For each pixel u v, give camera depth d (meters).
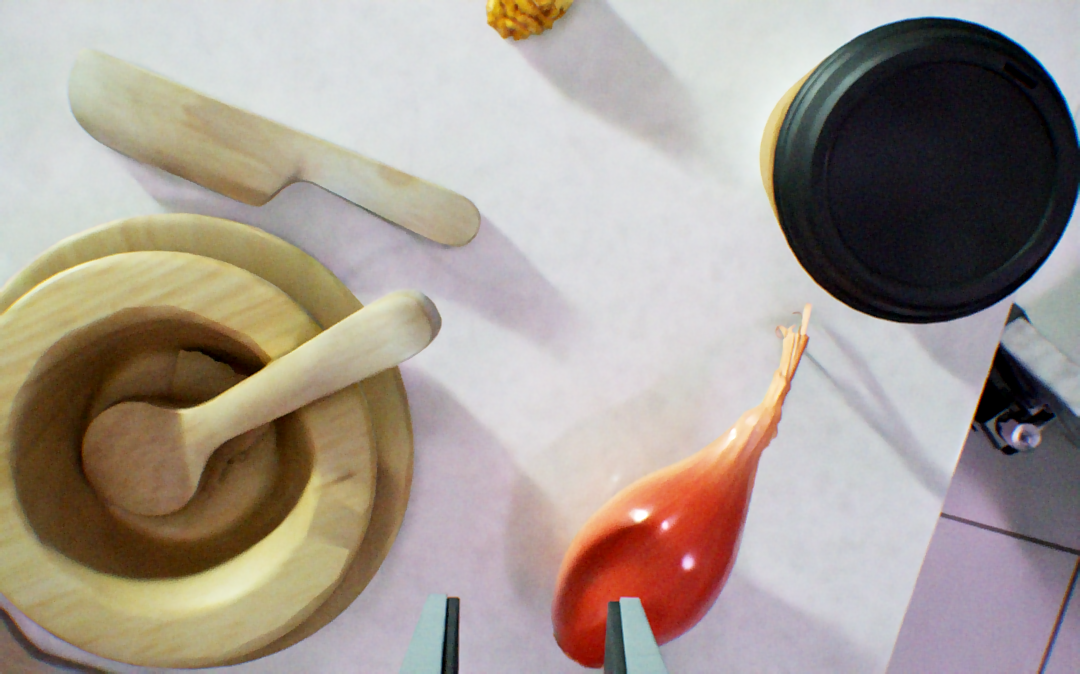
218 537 0.435
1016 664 1.419
